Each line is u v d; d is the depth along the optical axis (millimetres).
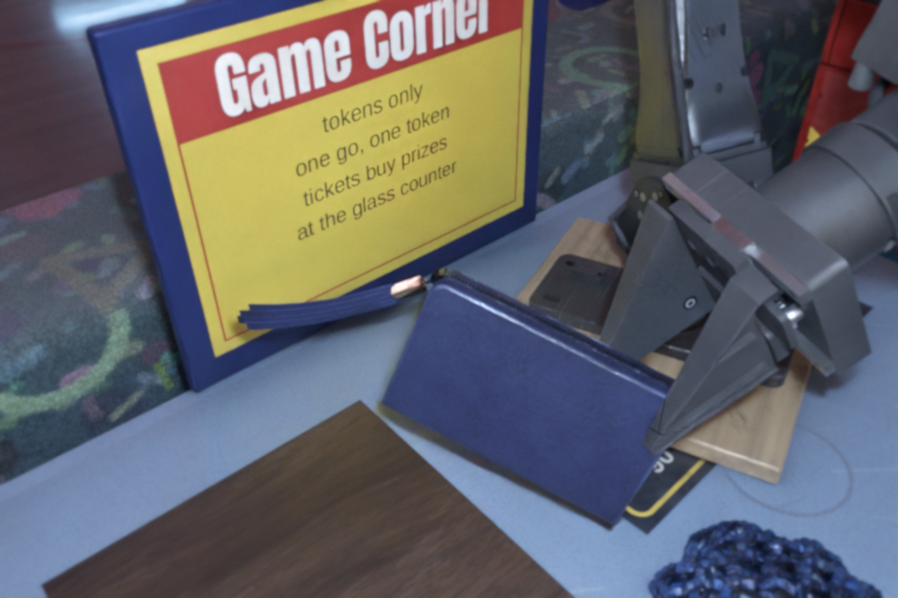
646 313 423
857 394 586
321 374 608
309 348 631
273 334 614
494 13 610
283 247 581
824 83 816
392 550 489
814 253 343
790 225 357
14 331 652
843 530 498
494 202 711
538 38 653
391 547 490
